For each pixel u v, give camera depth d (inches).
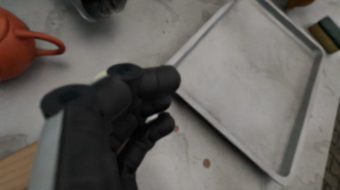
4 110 7.65
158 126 5.74
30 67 8.61
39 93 8.33
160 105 5.35
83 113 2.20
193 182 9.13
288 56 15.60
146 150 5.65
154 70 3.46
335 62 18.04
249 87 12.70
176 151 9.43
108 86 2.81
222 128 9.86
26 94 8.14
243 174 10.20
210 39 13.19
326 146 13.22
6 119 7.56
